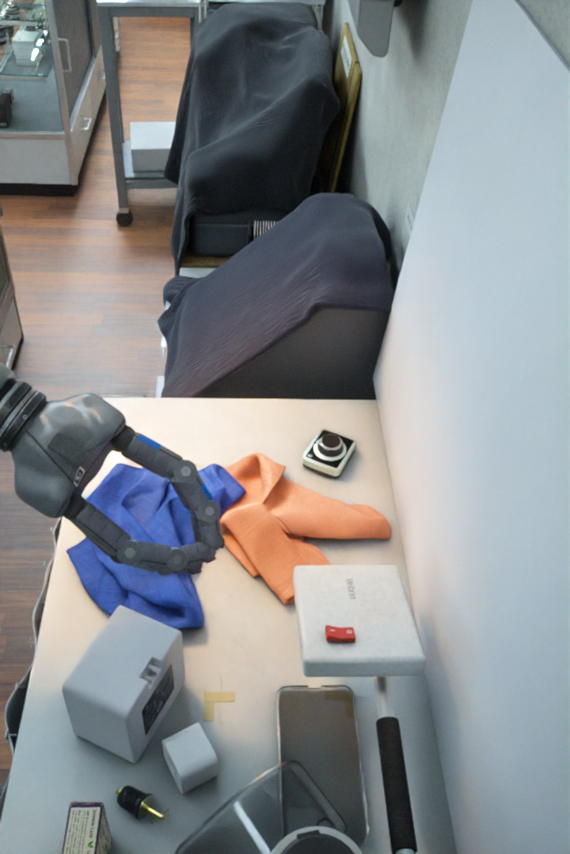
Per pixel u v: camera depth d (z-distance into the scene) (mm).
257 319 1177
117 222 3470
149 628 752
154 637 746
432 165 937
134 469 1018
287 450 1063
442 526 814
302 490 990
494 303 712
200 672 828
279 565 916
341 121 1737
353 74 1661
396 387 1034
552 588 565
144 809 716
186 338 1294
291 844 587
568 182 583
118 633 747
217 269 1363
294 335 1129
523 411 635
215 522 715
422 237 959
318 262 1140
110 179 3782
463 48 849
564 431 563
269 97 1742
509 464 655
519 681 609
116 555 691
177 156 2065
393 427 1036
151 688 727
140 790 741
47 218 3504
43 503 675
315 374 1180
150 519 949
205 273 1607
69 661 830
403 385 1001
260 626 870
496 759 642
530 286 637
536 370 616
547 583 574
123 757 753
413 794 751
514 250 675
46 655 833
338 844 588
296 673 833
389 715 718
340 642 733
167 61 4866
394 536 968
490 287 724
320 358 1160
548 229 611
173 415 1099
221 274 1343
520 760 598
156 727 778
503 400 677
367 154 1549
